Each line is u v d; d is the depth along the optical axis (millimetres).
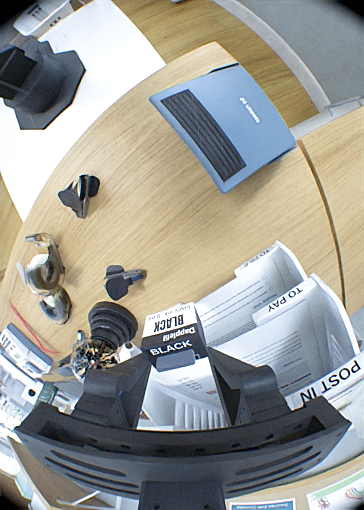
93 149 174
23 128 204
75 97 200
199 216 217
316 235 224
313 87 492
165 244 234
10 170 251
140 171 191
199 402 253
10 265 252
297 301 145
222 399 95
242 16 295
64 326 322
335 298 111
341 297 283
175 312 150
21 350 323
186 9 298
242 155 131
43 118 204
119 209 212
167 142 175
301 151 171
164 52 501
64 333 335
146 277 257
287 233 224
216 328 284
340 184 185
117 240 231
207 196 205
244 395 67
